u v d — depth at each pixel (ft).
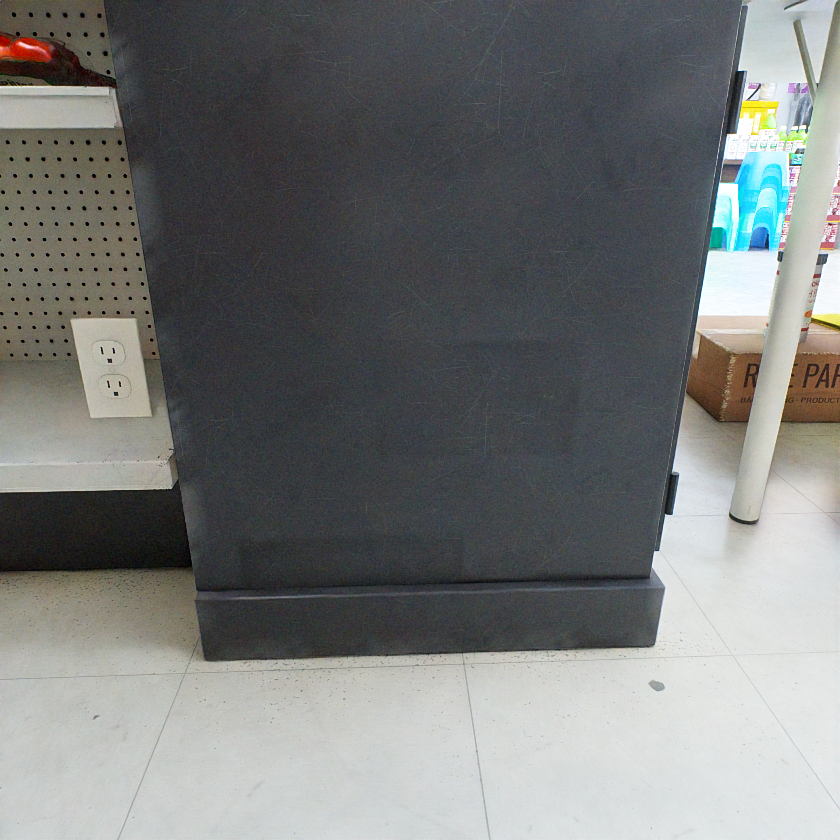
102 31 3.225
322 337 1.947
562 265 1.900
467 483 2.157
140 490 2.701
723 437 4.259
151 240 1.819
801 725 2.072
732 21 1.683
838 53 2.468
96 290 3.699
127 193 3.513
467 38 1.669
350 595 2.258
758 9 2.640
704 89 1.741
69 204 3.520
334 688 2.215
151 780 1.883
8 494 2.679
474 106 1.730
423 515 2.196
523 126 1.754
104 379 2.357
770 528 3.194
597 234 1.871
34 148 3.408
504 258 1.884
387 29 1.653
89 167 3.455
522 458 2.132
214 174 1.762
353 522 2.193
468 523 2.216
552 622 2.336
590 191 1.826
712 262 11.877
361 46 1.664
